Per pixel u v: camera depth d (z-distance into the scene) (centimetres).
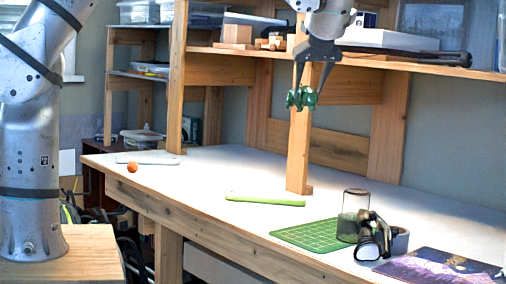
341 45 168.7
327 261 121.7
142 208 182.9
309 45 136.9
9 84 93.5
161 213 174.2
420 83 189.1
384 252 127.4
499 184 168.3
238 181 189.8
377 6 191.1
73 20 95.6
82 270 103.4
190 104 290.2
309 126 173.1
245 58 244.6
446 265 120.3
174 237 186.6
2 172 103.6
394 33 157.2
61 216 202.5
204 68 231.7
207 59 232.0
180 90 222.6
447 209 168.2
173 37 224.1
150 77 259.7
